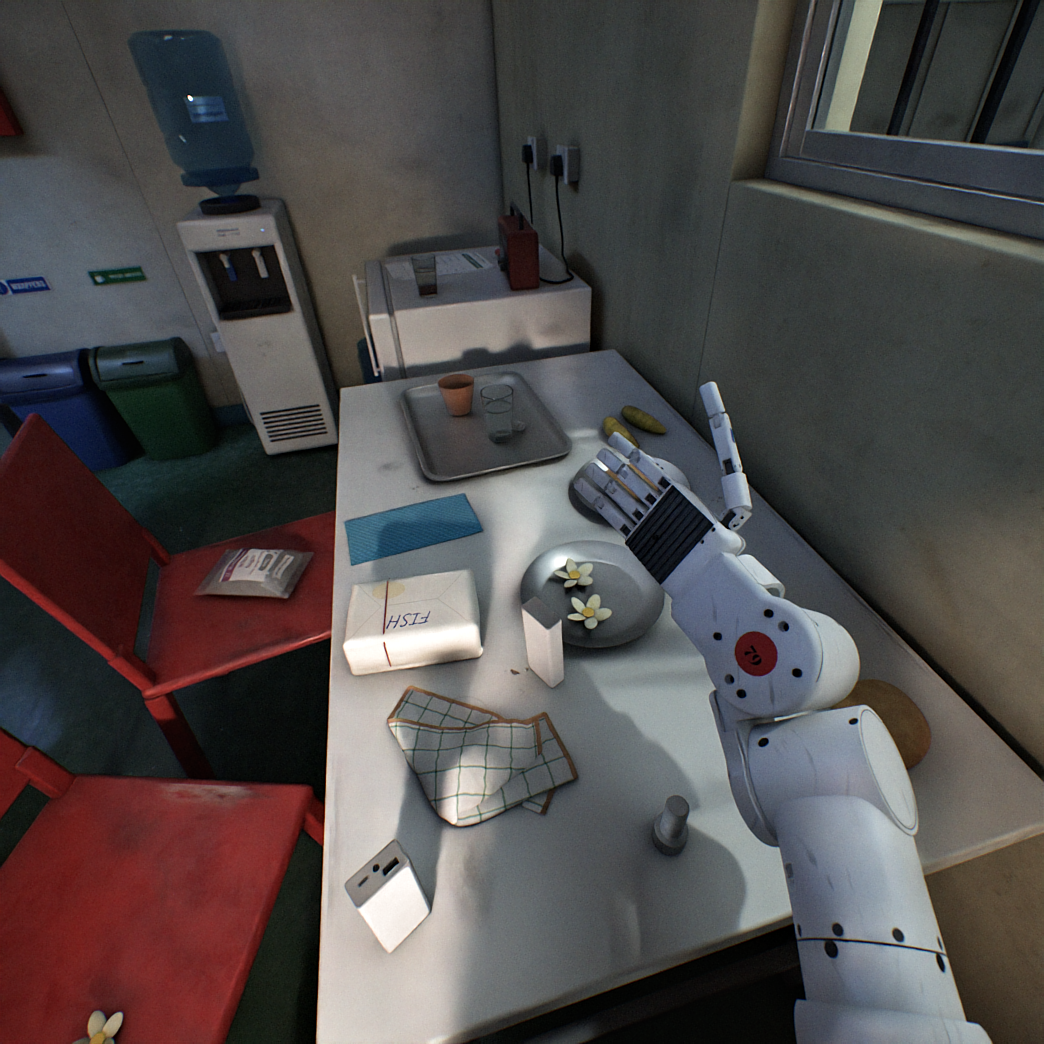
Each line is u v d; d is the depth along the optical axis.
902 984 0.277
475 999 0.418
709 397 0.489
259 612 1.127
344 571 0.791
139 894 0.739
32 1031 0.635
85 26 1.794
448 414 1.144
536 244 1.368
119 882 0.751
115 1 1.778
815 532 0.825
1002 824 0.497
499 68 2.067
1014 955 0.627
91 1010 0.647
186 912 0.720
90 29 1.800
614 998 0.970
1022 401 0.511
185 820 0.811
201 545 1.983
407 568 0.790
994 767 0.537
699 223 0.972
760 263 0.833
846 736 0.348
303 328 2.143
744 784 0.376
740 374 0.936
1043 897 0.580
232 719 1.430
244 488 2.255
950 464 0.593
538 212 1.922
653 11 0.989
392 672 0.652
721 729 0.399
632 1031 0.935
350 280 2.440
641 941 0.441
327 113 2.078
